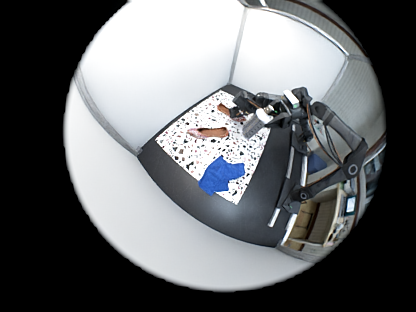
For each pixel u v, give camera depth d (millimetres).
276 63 626
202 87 683
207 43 428
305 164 531
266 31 453
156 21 125
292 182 416
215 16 288
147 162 388
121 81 181
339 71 275
